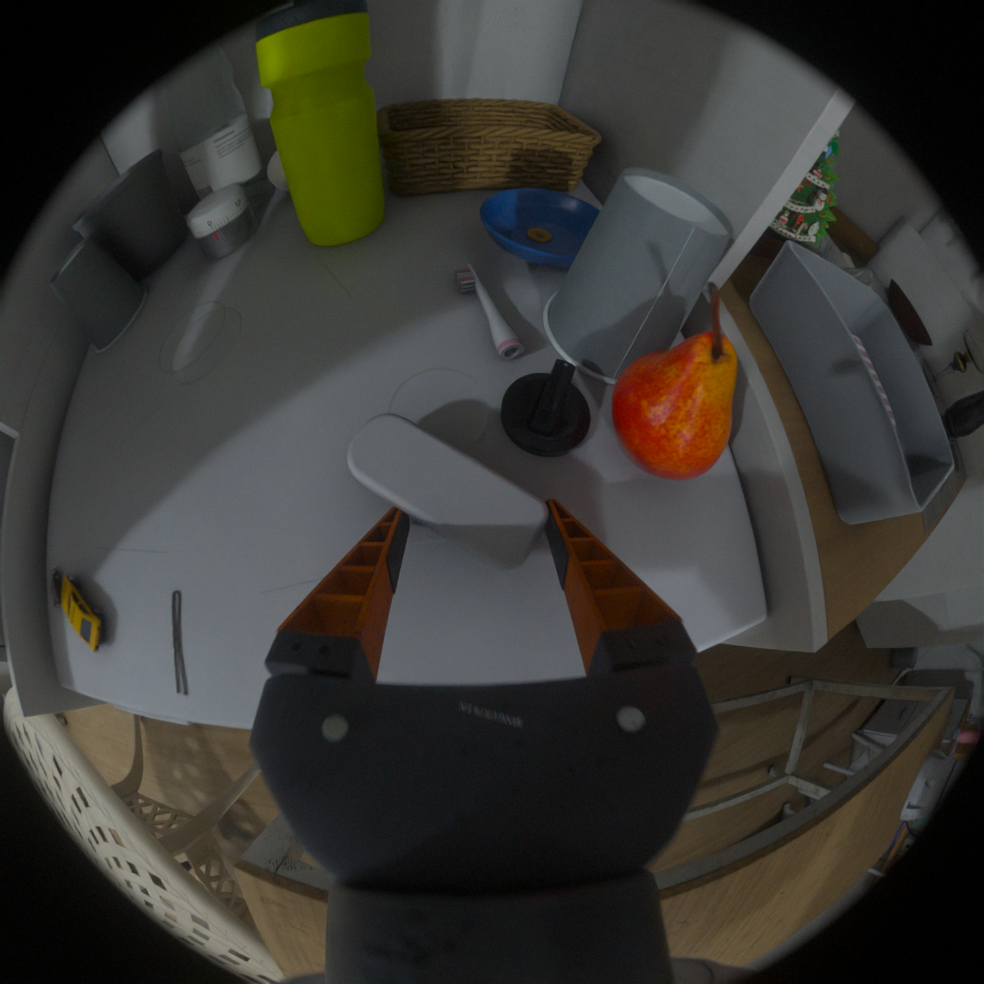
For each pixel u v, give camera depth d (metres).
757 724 0.943
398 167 0.209
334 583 0.115
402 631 0.164
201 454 0.173
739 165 0.111
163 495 0.164
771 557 0.186
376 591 0.111
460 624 0.167
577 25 0.117
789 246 0.137
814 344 0.153
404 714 0.063
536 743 0.058
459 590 0.171
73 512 0.147
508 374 0.202
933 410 0.148
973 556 0.291
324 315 0.203
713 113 0.098
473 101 0.216
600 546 0.132
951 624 0.438
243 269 0.212
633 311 0.156
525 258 0.211
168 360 0.186
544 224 0.241
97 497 0.154
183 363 0.186
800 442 0.177
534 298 0.220
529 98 0.246
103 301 0.145
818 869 0.139
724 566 0.187
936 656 0.789
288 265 0.214
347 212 0.193
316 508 0.173
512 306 0.216
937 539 0.451
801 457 0.174
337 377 0.192
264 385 0.187
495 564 0.148
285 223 0.230
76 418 0.164
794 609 0.165
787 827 0.197
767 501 0.187
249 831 0.675
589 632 0.102
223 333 0.195
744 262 0.225
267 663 0.078
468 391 0.197
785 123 0.059
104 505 0.154
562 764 0.053
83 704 0.133
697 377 0.129
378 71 0.172
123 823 0.142
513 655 0.166
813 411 0.171
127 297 0.173
